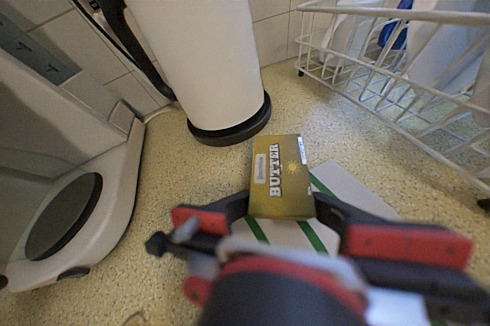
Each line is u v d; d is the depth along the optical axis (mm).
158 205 180
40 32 175
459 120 150
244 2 107
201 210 77
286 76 300
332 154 166
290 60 348
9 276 122
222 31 106
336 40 212
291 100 245
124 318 114
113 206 150
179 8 87
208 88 140
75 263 119
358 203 128
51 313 127
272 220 139
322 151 172
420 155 138
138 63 178
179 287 121
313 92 246
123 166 190
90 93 180
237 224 144
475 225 95
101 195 161
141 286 127
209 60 118
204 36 103
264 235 132
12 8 150
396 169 137
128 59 193
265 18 262
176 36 100
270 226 136
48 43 186
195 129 236
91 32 196
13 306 139
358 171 146
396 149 149
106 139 201
